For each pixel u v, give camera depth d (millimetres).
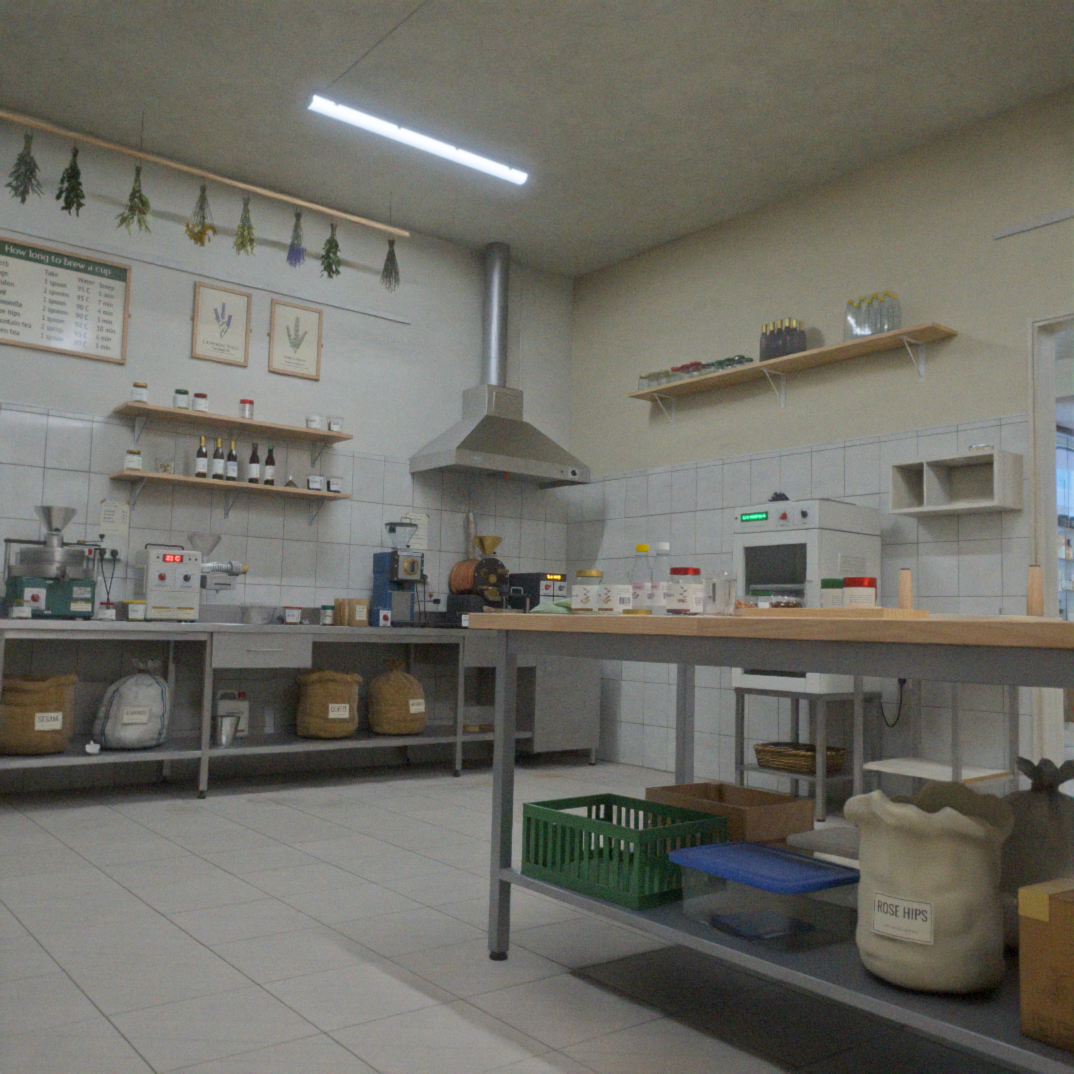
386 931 2749
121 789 4866
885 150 5006
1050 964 1535
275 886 3181
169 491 5208
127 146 5161
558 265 6724
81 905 2920
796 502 4678
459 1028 2105
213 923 2780
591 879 2430
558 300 6892
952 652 1648
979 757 4489
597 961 2550
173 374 5249
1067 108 4390
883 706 4880
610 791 5186
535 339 6751
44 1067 1874
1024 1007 1565
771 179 5361
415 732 5500
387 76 4445
